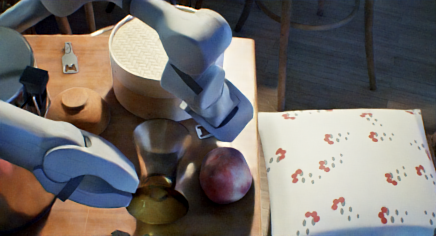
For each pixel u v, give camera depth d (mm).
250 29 2627
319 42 2584
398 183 1393
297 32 2621
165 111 1264
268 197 2099
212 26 910
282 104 2320
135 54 1257
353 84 2435
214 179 1109
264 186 2127
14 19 1103
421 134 1531
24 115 820
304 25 2222
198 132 1263
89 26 1874
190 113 1114
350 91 2411
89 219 1136
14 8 1100
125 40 1286
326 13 2704
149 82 1215
